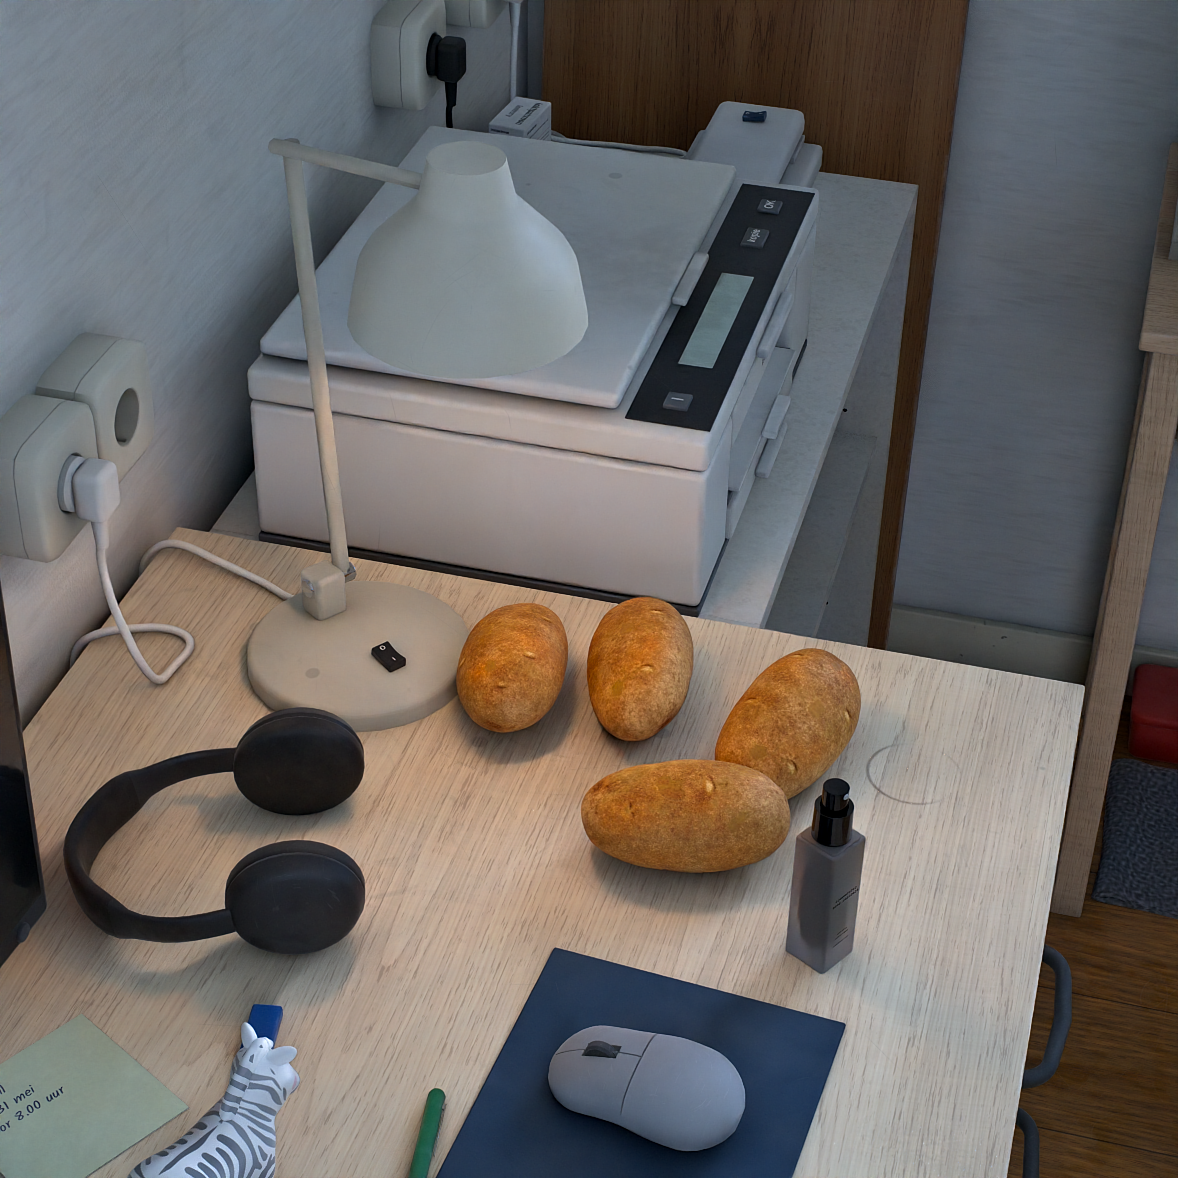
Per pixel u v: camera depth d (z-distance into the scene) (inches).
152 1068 51.18
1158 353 81.95
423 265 50.01
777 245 73.73
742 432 72.15
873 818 58.44
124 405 62.26
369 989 53.27
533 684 59.09
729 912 55.57
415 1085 50.92
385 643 62.09
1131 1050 91.58
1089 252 98.42
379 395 66.15
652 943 54.66
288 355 66.93
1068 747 60.89
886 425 97.74
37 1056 51.34
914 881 56.57
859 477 95.47
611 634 60.82
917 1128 50.18
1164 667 107.59
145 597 65.59
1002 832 58.10
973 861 57.20
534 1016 52.51
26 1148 49.21
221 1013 52.57
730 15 95.61
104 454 60.46
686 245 72.20
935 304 101.74
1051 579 108.19
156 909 55.29
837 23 94.60
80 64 59.13
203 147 67.70
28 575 61.25
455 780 59.35
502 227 50.20
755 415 73.00
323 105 76.82
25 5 55.78
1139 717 104.76
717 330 69.13
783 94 96.67
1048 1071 56.91
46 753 59.92
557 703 62.01
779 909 55.68
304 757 56.80
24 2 55.70
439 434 66.42
